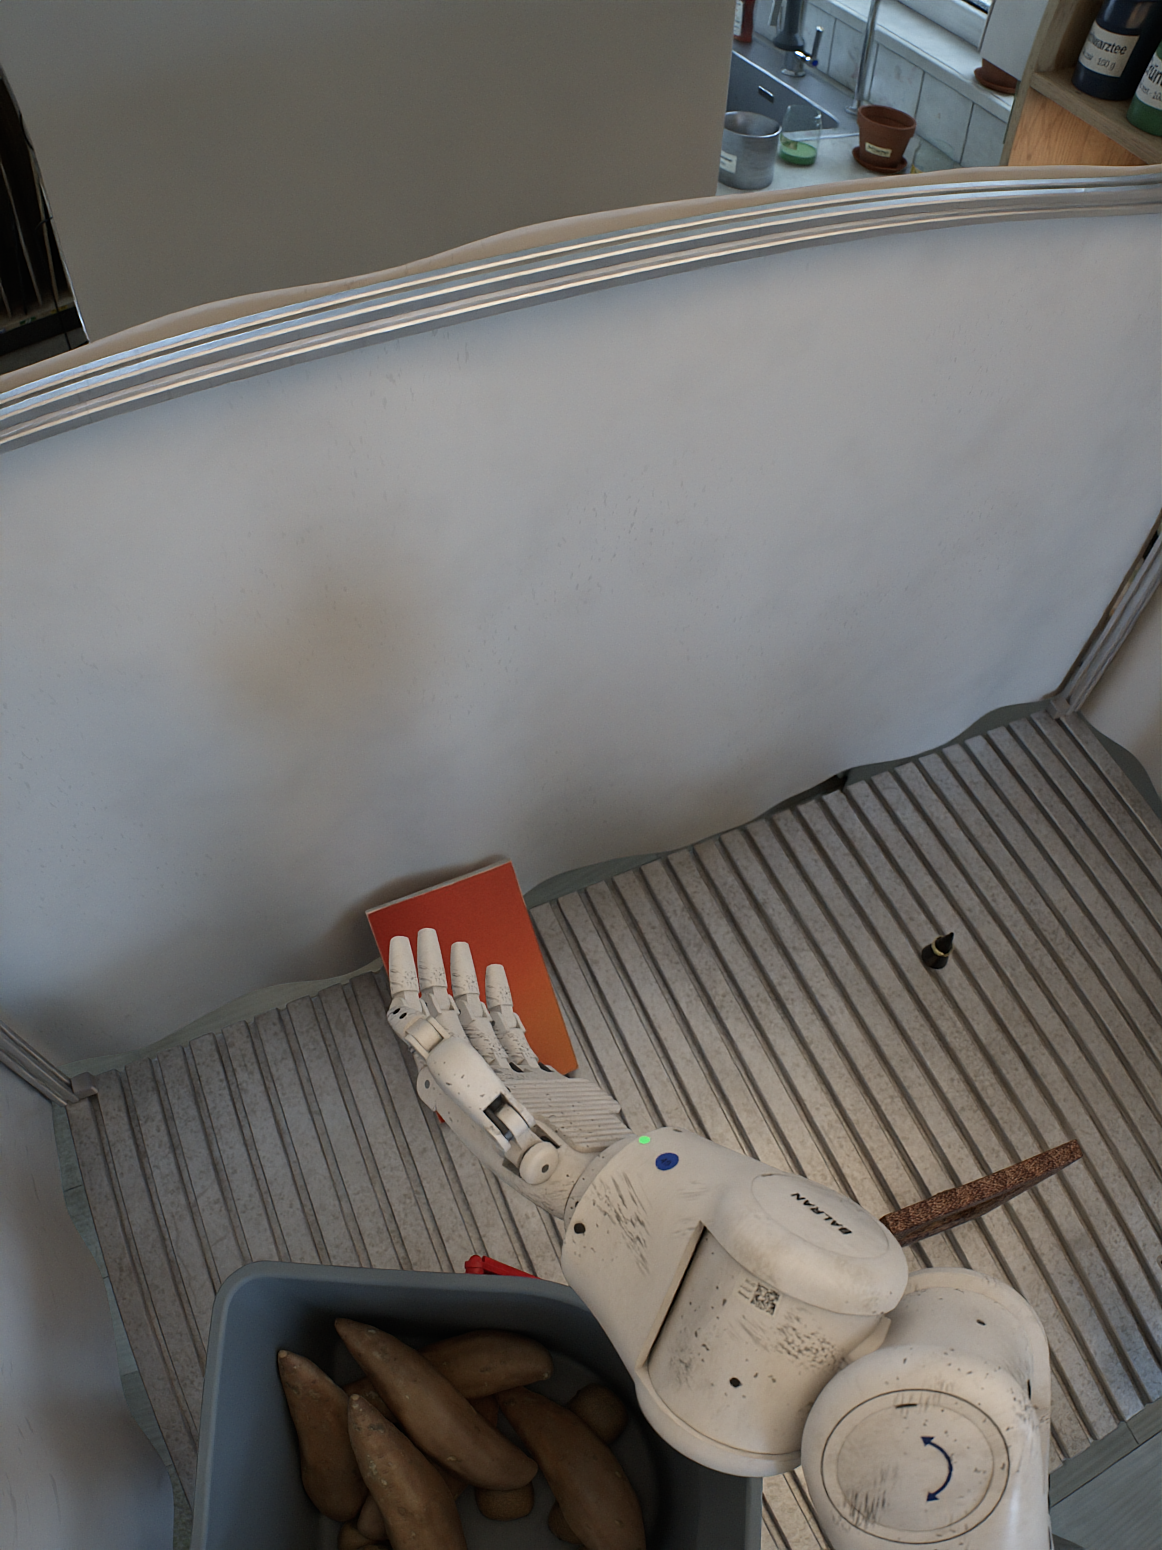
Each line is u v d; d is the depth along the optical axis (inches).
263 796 30.90
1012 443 32.32
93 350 18.33
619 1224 16.00
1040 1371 14.87
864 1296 13.78
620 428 25.60
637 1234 15.77
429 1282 26.70
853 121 75.33
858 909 44.53
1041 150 53.31
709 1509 25.83
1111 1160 38.59
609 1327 15.95
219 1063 40.06
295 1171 38.47
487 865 39.72
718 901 44.67
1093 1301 36.14
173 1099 39.27
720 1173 15.67
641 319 23.17
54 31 37.20
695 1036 41.06
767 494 29.25
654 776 40.02
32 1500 22.59
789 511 30.30
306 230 50.55
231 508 22.75
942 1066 40.59
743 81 83.54
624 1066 40.34
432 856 37.85
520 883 43.02
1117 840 46.13
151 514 21.79
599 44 48.72
